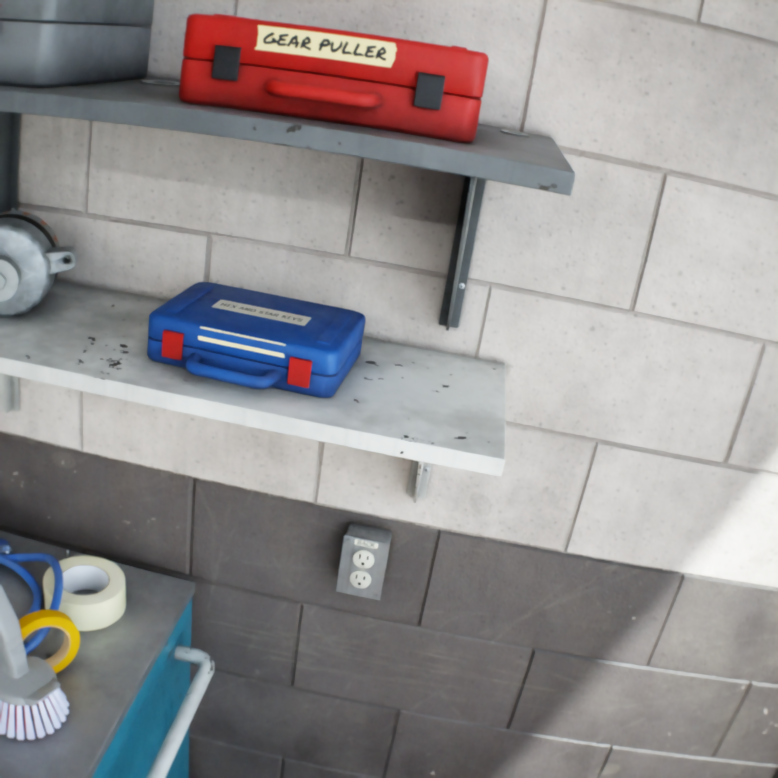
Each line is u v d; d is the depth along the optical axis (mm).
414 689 1415
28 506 1383
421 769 1494
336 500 1288
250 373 967
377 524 1295
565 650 1343
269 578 1364
